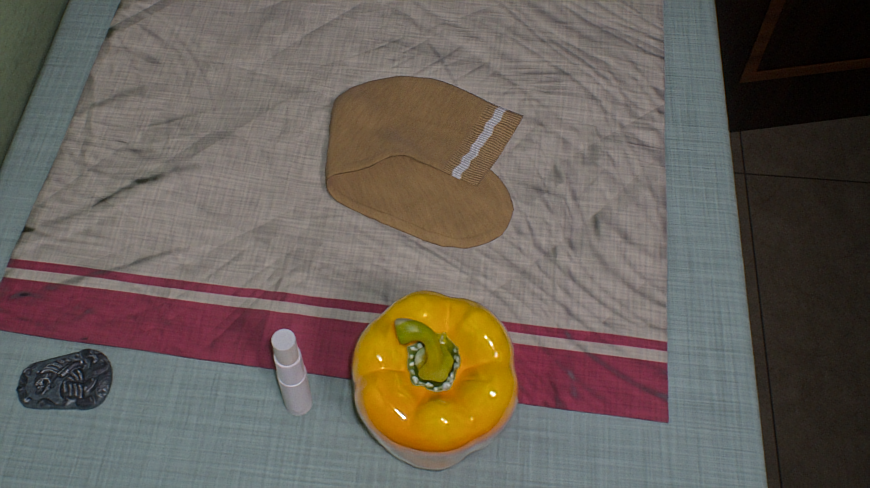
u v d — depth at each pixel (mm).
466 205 648
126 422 577
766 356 1502
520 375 580
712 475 545
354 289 618
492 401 477
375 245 636
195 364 596
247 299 616
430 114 692
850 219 1634
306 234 644
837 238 1615
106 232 647
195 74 727
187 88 720
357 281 621
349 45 736
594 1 752
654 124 681
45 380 588
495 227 638
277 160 676
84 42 754
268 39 744
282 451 563
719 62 717
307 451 562
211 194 660
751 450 552
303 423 572
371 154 663
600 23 738
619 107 691
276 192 662
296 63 729
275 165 674
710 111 690
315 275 624
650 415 563
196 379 591
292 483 552
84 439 572
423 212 645
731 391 572
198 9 765
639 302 603
